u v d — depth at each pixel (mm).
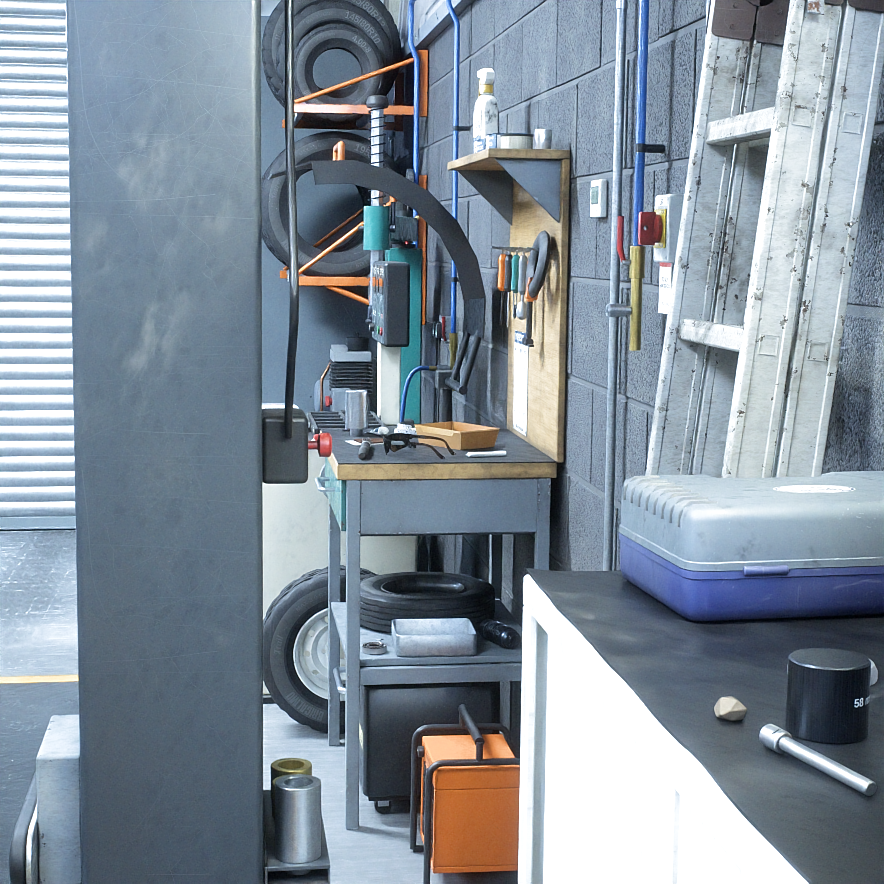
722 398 2281
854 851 913
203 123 1887
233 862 2009
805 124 1901
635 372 3120
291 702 4510
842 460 2078
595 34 3437
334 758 4342
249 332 1926
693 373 2270
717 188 2240
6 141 7439
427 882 3427
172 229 1898
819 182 1916
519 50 4326
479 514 3763
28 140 7450
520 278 4004
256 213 1910
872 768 1058
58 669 5207
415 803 3663
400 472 3718
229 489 1947
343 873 3553
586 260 3544
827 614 1478
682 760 1097
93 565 1936
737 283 2262
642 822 1270
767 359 1933
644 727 1196
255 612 1972
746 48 2219
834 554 1469
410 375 5288
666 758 1137
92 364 1905
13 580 6551
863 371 2008
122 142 1877
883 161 1944
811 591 1469
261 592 1975
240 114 1891
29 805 2101
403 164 7131
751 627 1445
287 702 4511
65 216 7514
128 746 1971
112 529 1933
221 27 1876
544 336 3901
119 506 1931
